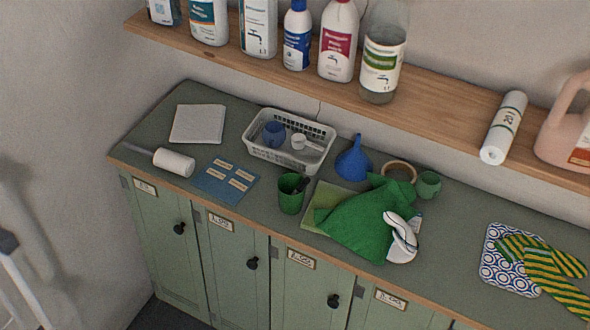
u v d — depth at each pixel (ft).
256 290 5.589
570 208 4.637
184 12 4.626
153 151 5.167
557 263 4.423
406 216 4.562
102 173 5.490
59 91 4.559
